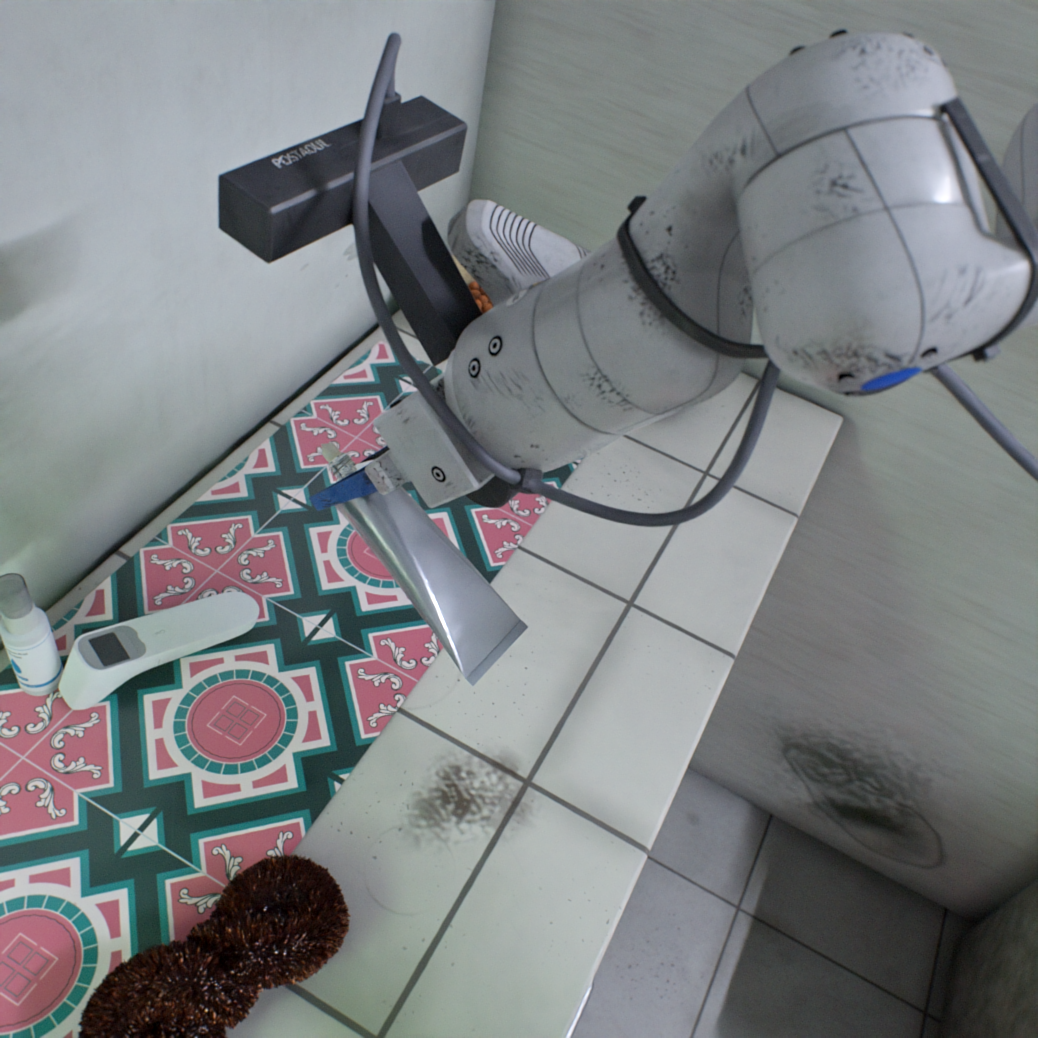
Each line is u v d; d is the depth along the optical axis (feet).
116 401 2.430
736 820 5.256
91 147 1.993
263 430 3.025
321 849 2.177
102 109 1.974
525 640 2.651
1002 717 4.153
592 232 3.636
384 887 2.144
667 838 5.119
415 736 2.402
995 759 4.318
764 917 4.919
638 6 3.070
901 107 0.899
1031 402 3.263
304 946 1.900
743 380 3.612
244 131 2.407
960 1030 4.447
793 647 4.470
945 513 3.675
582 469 3.146
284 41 2.389
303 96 2.559
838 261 0.895
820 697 4.589
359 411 3.145
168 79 2.100
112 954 1.956
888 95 0.901
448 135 1.452
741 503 3.162
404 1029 1.960
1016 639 3.875
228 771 2.256
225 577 2.619
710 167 1.025
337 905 2.003
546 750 2.436
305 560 2.702
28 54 1.766
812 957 4.822
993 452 3.436
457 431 1.320
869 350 0.916
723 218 1.091
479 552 2.826
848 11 2.810
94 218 2.089
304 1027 1.933
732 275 1.156
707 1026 4.522
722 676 2.681
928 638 4.077
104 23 1.884
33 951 1.937
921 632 4.075
